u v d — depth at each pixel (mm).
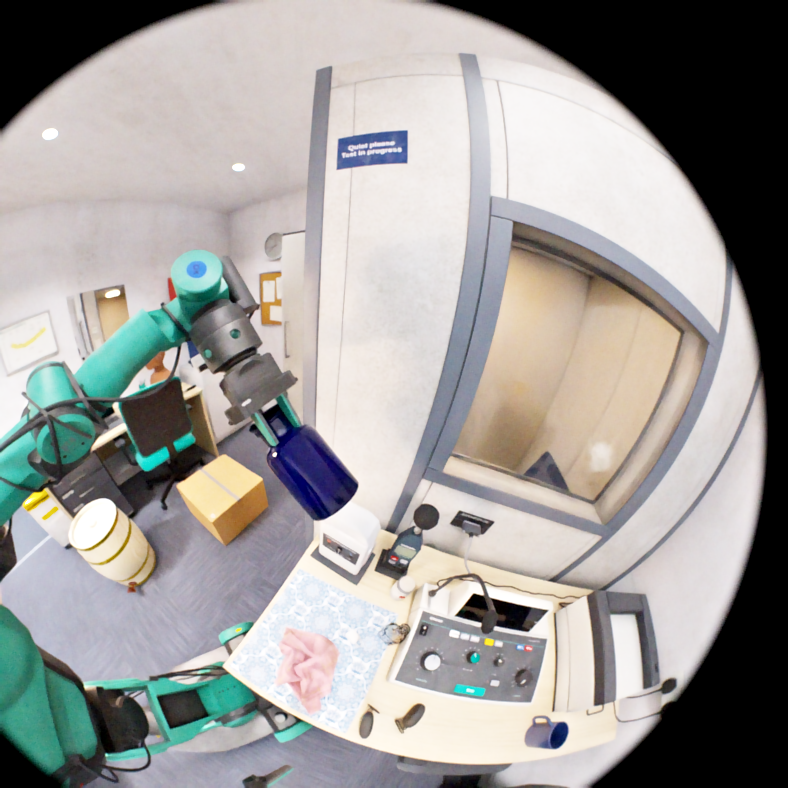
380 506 668
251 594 1045
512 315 995
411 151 192
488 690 217
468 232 243
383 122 166
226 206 1412
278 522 1497
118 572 773
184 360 1944
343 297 419
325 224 346
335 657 365
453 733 164
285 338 1706
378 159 225
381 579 548
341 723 228
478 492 470
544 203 140
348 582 542
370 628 429
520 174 130
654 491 169
